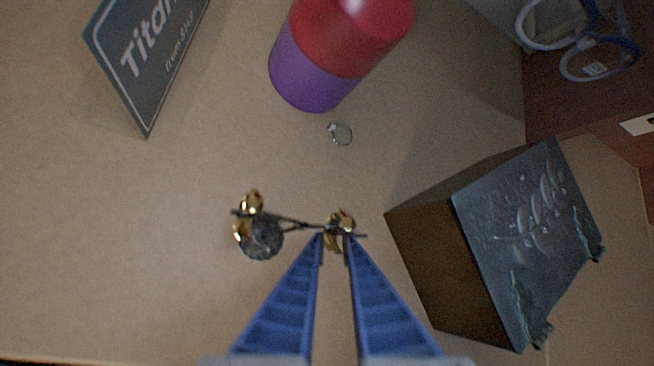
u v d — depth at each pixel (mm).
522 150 253
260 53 222
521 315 188
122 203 159
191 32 189
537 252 213
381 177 250
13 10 157
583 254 243
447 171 292
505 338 182
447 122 311
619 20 297
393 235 239
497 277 186
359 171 241
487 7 393
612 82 310
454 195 184
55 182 148
